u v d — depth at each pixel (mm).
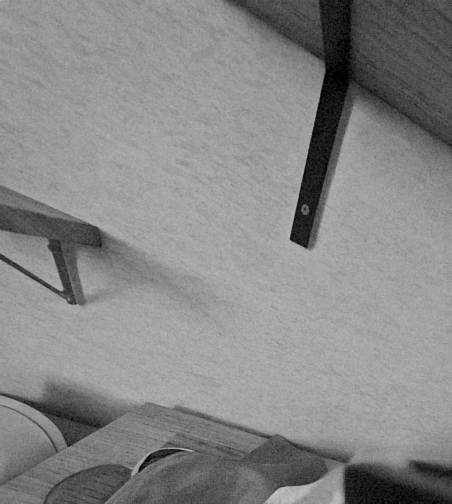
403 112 165
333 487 59
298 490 144
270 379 305
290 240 212
